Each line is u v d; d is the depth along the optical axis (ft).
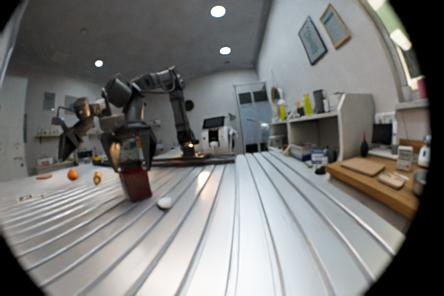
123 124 0.778
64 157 0.900
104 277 0.192
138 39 5.835
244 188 0.953
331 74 2.163
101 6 2.653
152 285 0.212
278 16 3.636
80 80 7.030
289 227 0.417
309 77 3.276
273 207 0.614
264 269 0.250
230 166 1.663
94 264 0.222
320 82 2.754
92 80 8.194
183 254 0.379
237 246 0.429
